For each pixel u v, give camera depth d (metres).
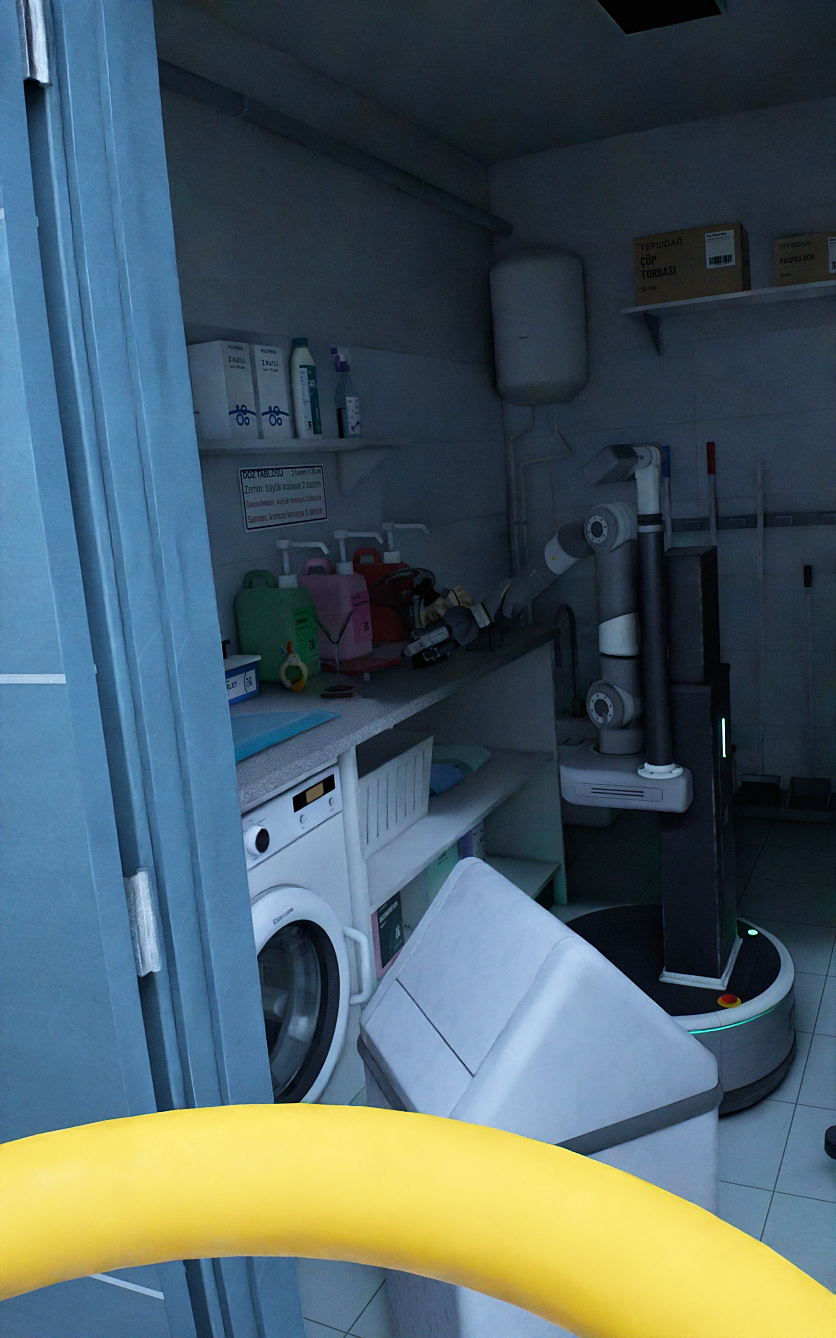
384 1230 0.517
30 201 0.830
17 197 0.816
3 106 0.797
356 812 2.086
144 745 0.955
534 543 4.340
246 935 1.090
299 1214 0.529
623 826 3.910
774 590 3.930
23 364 0.826
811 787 3.944
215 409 2.400
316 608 2.811
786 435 3.803
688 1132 1.238
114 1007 0.925
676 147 3.776
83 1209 0.528
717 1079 1.252
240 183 2.678
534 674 3.154
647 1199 0.477
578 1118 1.174
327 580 2.786
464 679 2.482
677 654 2.097
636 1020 1.184
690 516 4.021
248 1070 1.095
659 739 2.061
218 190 2.597
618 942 2.420
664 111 3.604
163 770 0.971
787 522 3.778
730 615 4.024
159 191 0.957
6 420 0.840
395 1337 1.500
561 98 3.407
